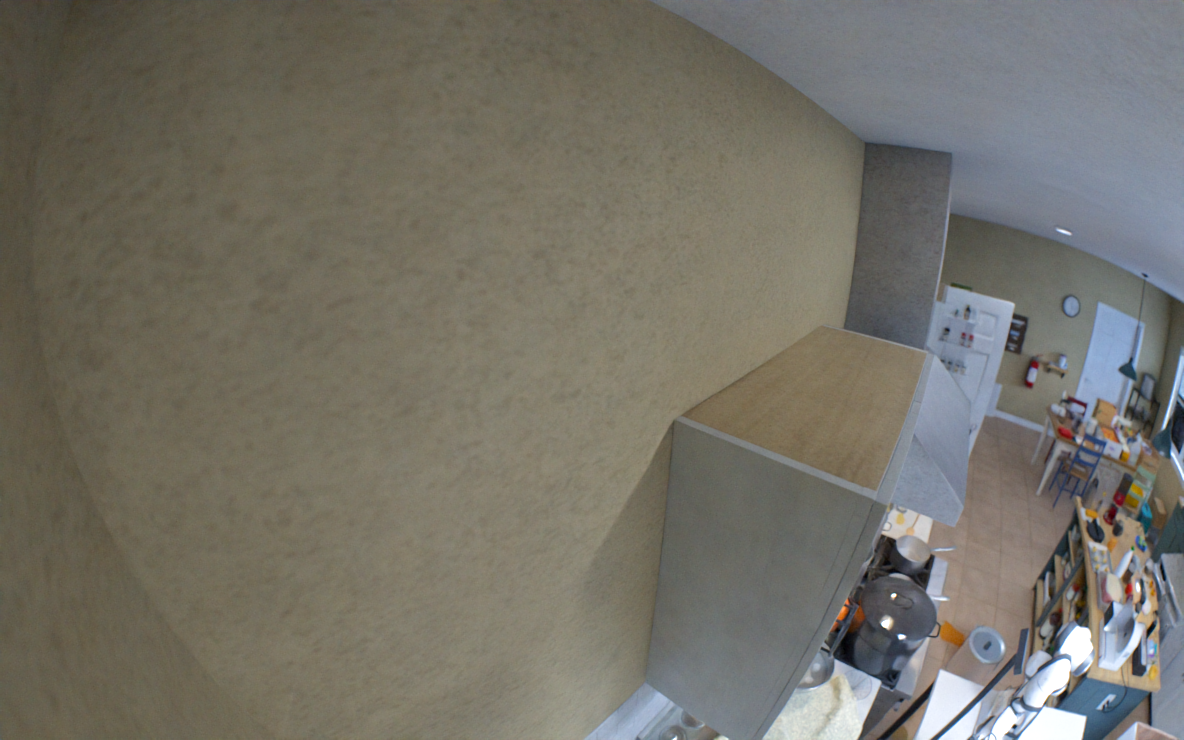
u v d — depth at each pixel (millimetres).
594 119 393
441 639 435
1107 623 888
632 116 428
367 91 241
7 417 54
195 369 211
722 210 609
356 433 313
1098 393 3703
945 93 499
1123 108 159
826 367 862
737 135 587
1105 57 107
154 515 197
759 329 821
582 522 568
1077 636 621
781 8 367
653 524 721
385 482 343
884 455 554
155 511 198
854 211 1184
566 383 473
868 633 1306
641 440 615
